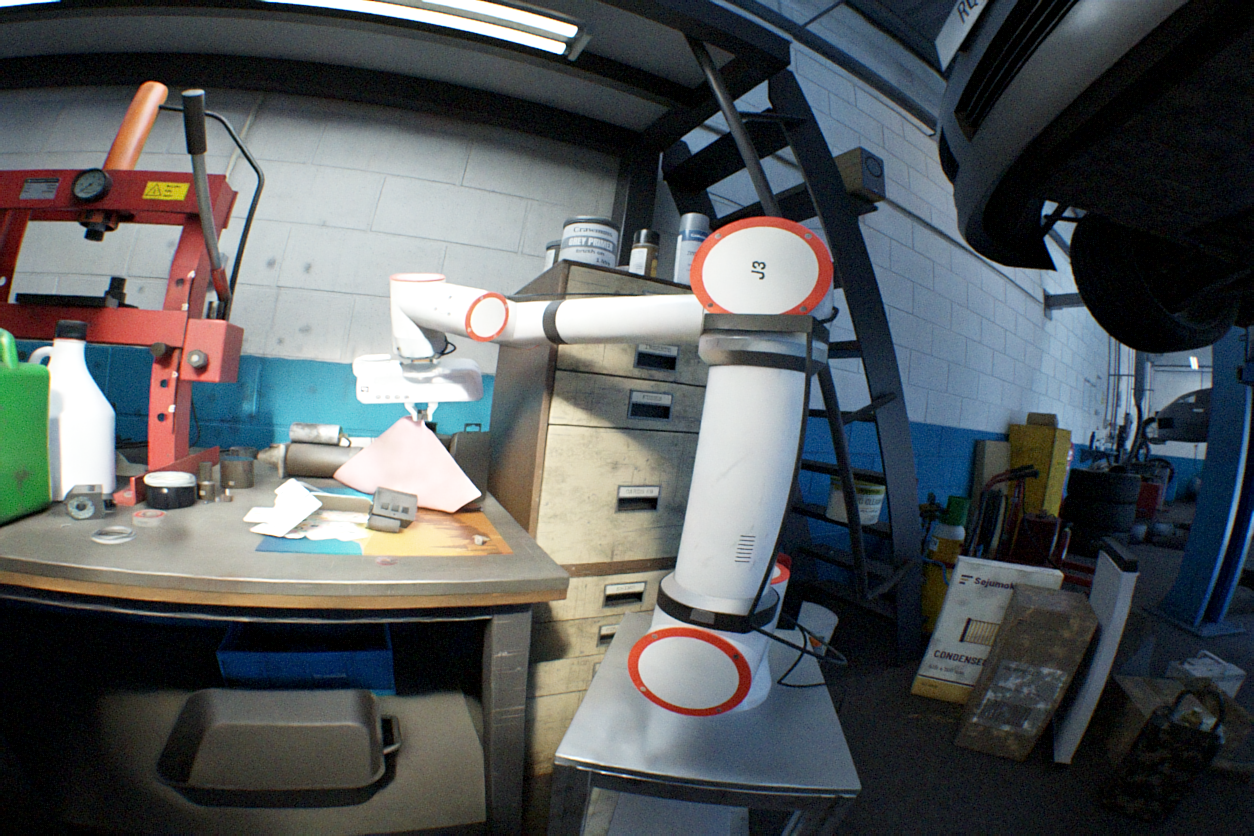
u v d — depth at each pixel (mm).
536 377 855
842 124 1964
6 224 458
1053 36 352
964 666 1183
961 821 647
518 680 546
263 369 1108
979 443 2684
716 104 1080
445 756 762
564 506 842
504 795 551
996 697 917
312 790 510
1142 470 5342
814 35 1783
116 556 343
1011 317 2886
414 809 592
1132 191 587
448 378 731
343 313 1187
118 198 528
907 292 2227
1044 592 1010
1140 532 3103
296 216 1090
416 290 615
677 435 929
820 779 362
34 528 334
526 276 1398
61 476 430
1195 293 786
